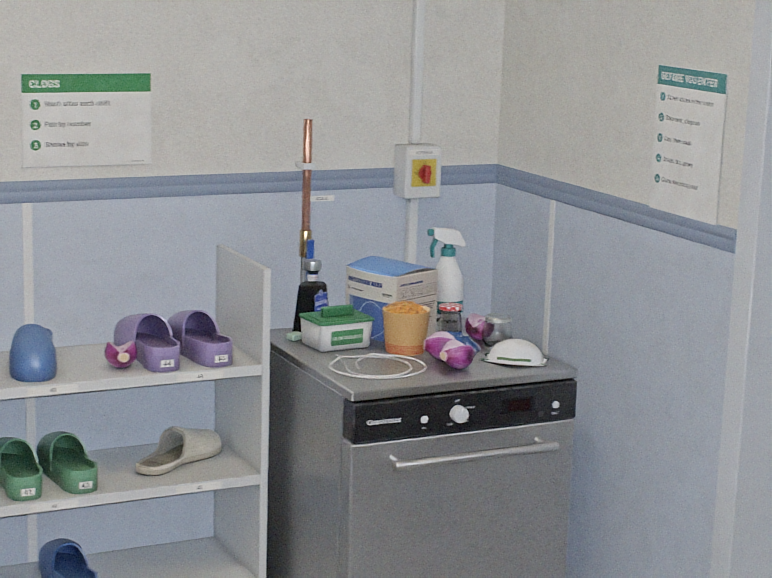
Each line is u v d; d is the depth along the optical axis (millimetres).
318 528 3548
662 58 3454
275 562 3801
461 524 3525
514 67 4015
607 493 3761
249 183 3830
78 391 3429
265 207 3867
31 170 3600
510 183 4057
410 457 3431
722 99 3270
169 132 3722
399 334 3629
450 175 4065
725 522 3352
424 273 3771
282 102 3830
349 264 3814
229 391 3812
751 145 3194
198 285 3833
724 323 3321
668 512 3545
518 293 4071
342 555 3442
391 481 3423
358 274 3774
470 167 4085
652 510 3600
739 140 3238
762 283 3233
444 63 3999
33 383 3401
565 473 3621
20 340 3456
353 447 3365
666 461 3539
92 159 3650
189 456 3720
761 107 3159
